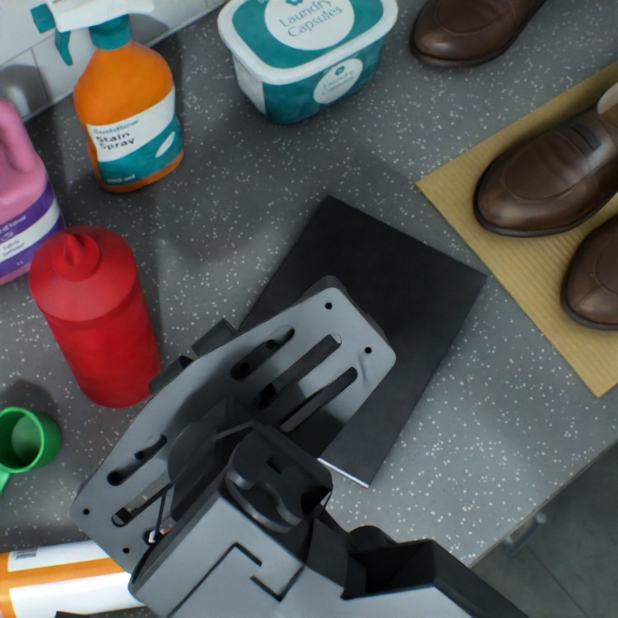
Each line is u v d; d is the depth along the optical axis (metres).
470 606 0.310
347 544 0.340
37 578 0.784
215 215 0.993
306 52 0.968
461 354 0.934
